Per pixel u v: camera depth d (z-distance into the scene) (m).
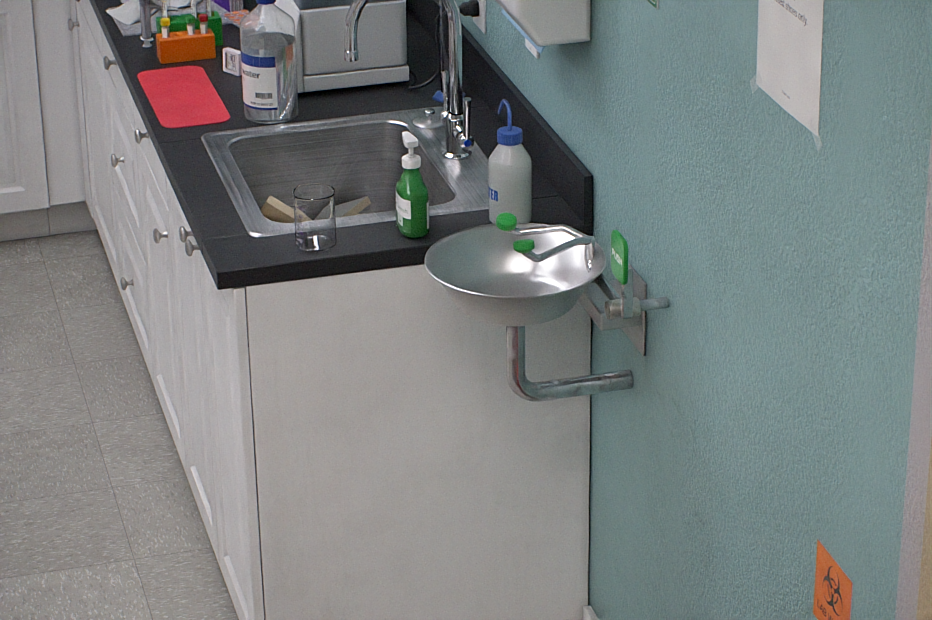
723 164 3.547
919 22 2.846
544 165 4.383
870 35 2.986
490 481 4.362
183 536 5.043
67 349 5.826
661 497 4.033
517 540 4.430
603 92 4.053
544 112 4.404
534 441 4.352
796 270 3.326
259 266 4.062
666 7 3.696
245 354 4.127
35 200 6.278
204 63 4.952
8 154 6.209
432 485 4.333
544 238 4.066
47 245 6.375
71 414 5.529
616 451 4.246
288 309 4.112
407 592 4.413
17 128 6.188
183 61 4.963
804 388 3.353
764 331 3.474
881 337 3.075
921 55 2.853
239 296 4.079
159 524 5.087
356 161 4.661
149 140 4.908
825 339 3.257
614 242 3.793
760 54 3.347
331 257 4.091
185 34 4.962
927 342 2.943
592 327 4.289
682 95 3.679
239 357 4.126
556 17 4.034
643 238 3.950
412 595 4.418
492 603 4.473
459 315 4.205
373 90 4.798
